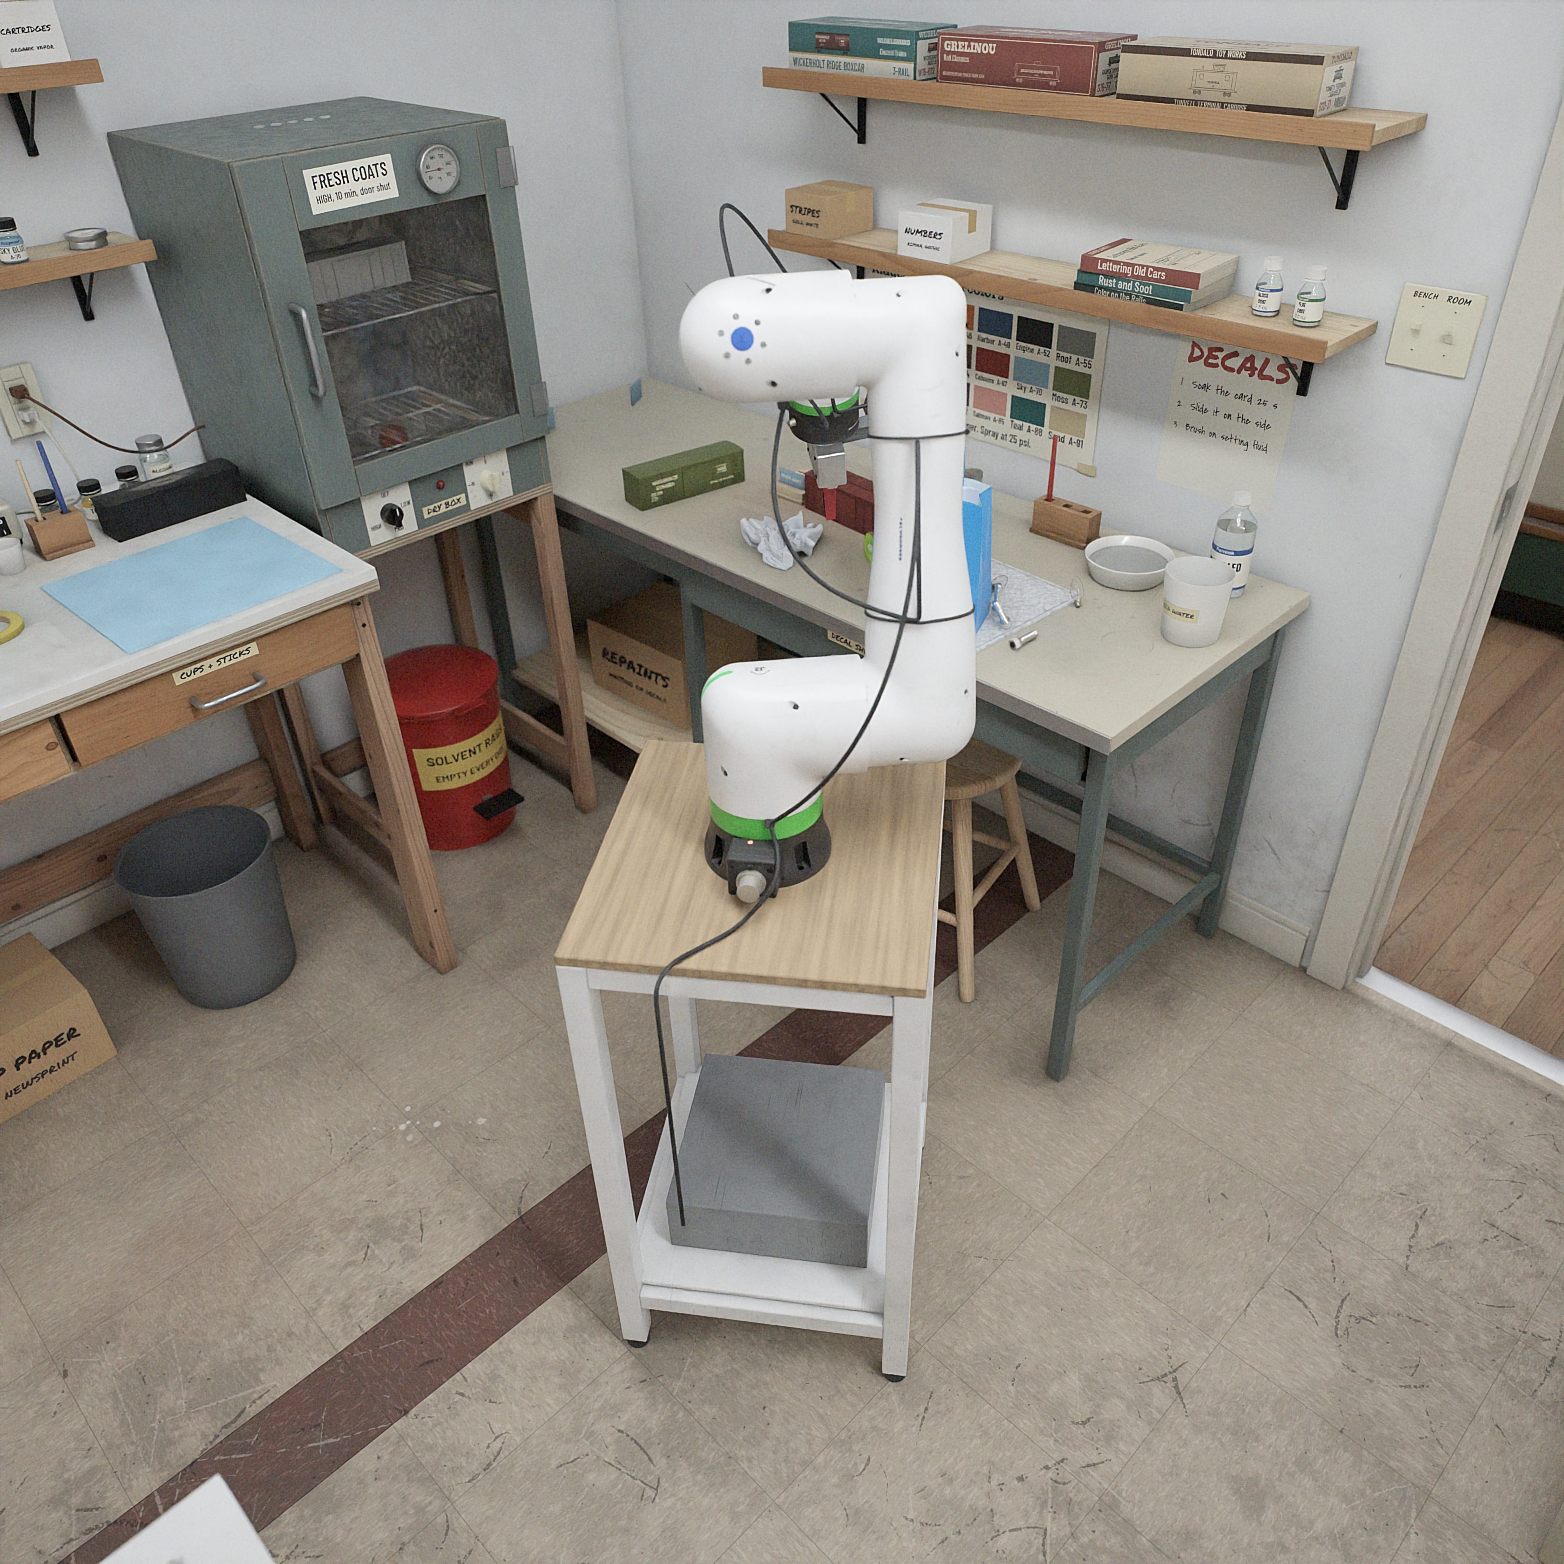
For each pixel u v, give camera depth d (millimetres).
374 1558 1645
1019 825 2472
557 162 2729
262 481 2283
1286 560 2126
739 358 1252
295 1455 1756
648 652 2842
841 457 1820
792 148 2501
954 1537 1644
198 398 2332
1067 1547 1631
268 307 1960
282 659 1977
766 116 2513
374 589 2031
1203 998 2406
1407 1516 1649
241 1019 2437
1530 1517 1643
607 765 3097
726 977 1388
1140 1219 2020
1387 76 1715
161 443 2282
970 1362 1836
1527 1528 1632
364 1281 1972
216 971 2391
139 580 1994
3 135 2025
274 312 1964
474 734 2706
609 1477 1719
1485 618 1992
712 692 1398
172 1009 2465
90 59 1931
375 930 2633
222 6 2168
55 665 1791
